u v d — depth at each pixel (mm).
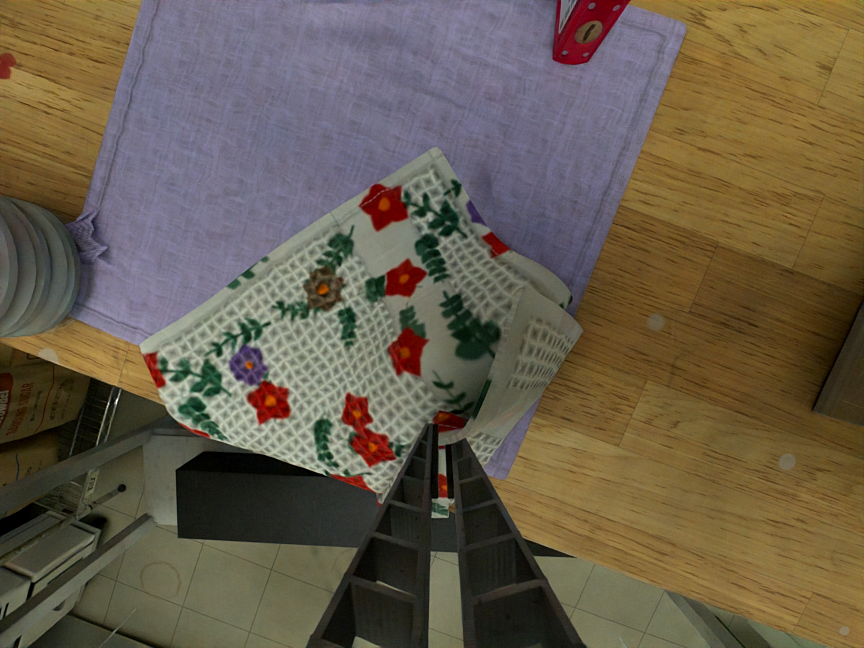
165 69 159
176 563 1131
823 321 159
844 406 150
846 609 169
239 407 163
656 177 157
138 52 159
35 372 778
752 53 152
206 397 161
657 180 157
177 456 871
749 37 151
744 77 153
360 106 158
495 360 92
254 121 160
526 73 154
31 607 613
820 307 159
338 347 162
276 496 764
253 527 772
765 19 151
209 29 157
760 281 159
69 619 1132
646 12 151
